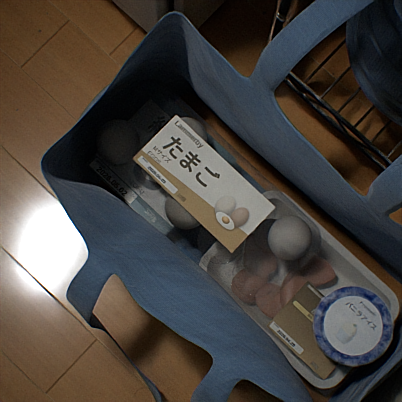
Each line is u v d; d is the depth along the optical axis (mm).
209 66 860
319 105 993
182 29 873
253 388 1014
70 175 938
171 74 1019
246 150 1061
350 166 1061
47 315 1023
